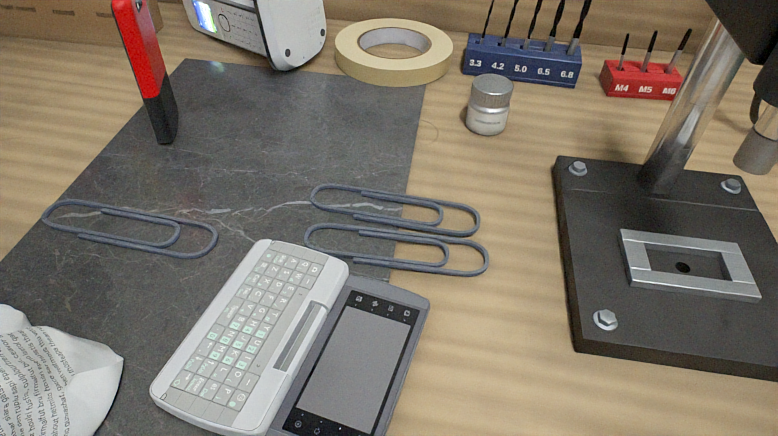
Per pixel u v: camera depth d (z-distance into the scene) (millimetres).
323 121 492
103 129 476
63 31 581
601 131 502
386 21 616
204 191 416
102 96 515
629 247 361
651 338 317
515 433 288
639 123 514
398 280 362
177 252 365
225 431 266
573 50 546
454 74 571
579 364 320
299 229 390
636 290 343
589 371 317
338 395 291
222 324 307
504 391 306
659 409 302
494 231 400
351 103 516
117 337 319
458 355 322
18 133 467
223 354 293
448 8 627
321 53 594
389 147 467
